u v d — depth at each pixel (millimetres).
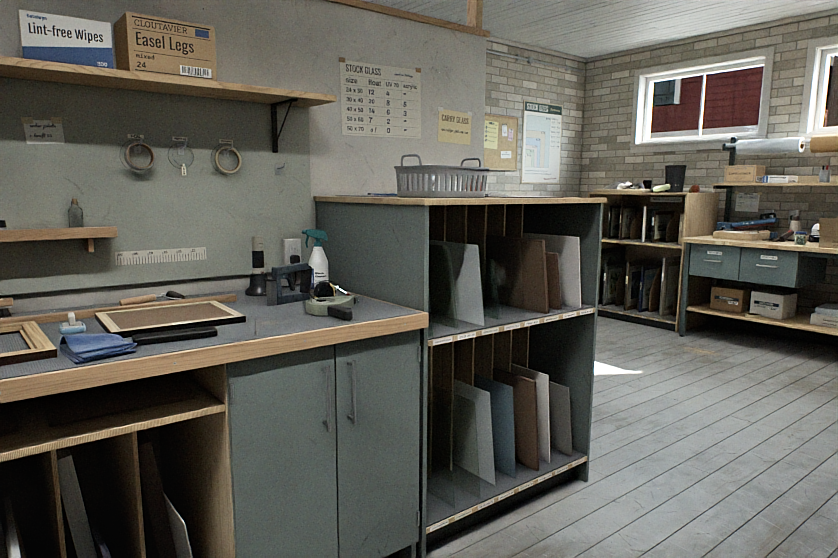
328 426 1654
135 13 1720
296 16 2245
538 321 2254
